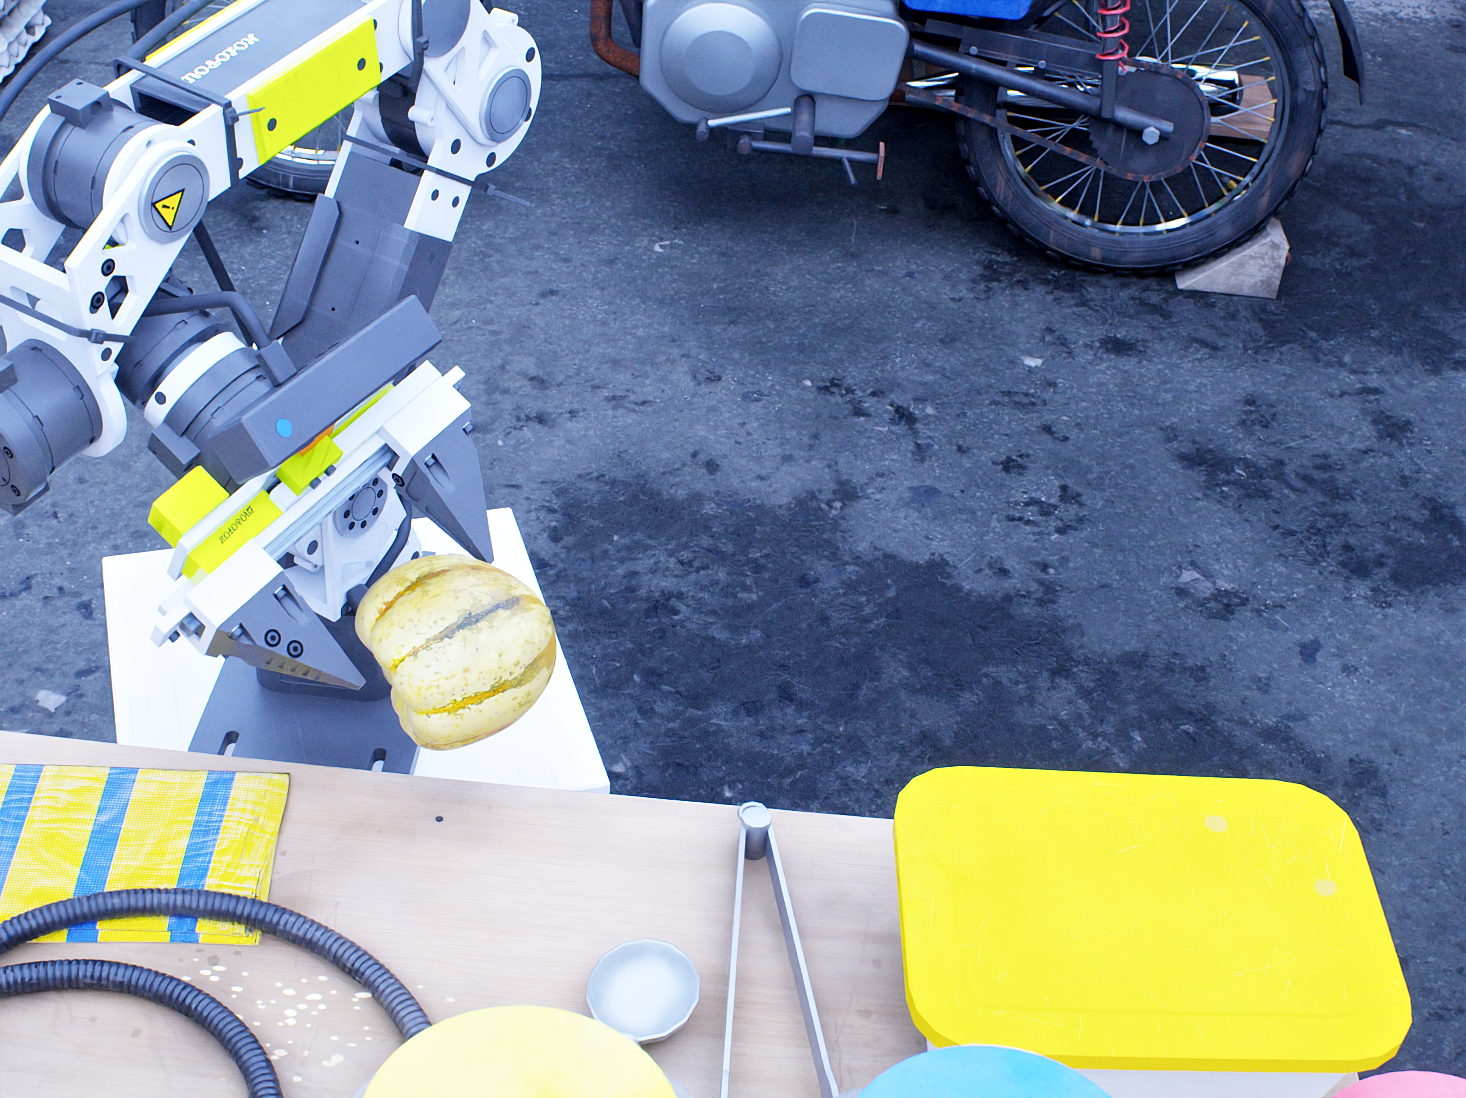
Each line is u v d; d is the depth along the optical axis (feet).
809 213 10.089
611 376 8.699
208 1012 2.719
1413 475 8.580
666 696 7.038
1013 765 6.884
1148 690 7.263
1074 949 2.667
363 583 3.558
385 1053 2.744
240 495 2.870
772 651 7.282
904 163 10.655
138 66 2.841
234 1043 2.681
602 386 8.629
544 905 2.996
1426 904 6.465
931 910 2.703
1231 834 2.869
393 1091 1.852
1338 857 2.838
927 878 2.751
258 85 2.826
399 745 3.601
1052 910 2.723
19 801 3.060
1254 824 2.889
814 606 7.512
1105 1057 2.522
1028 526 8.035
